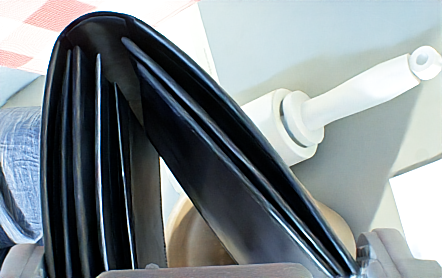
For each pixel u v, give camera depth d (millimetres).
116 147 232
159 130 226
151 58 199
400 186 479
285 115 491
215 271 102
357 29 515
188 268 104
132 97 270
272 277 100
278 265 103
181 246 477
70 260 186
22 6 349
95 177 201
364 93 467
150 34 201
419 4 486
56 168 202
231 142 192
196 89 213
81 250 184
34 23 365
